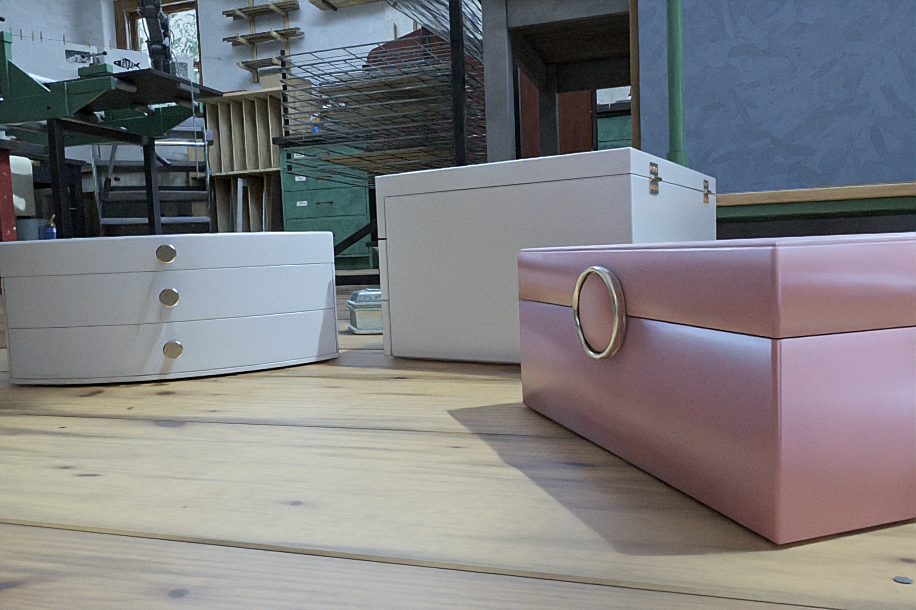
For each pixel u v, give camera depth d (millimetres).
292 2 5074
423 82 1972
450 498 277
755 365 223
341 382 541
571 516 254
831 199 1008
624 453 310
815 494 222
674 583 201
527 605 192
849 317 222
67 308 562
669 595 194
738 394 232
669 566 212
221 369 587
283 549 237
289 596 203
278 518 263
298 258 620
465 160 1835
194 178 5082
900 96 1286
